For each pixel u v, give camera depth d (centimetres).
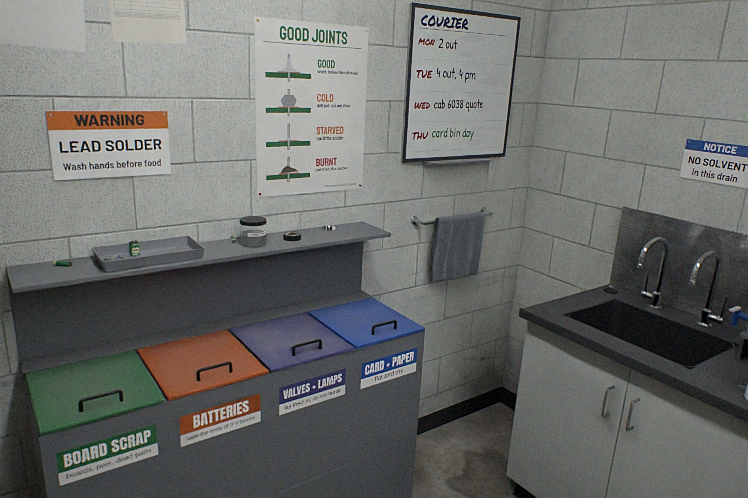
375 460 218.8
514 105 273.4
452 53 241.9
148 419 160.8
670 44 227.3
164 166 187.6
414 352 215.1
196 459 173.3
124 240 187.2
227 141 198.0
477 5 244.5
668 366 188.3
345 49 214.0
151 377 174.5
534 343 230.1
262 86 199.5
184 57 182.6
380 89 227.9
